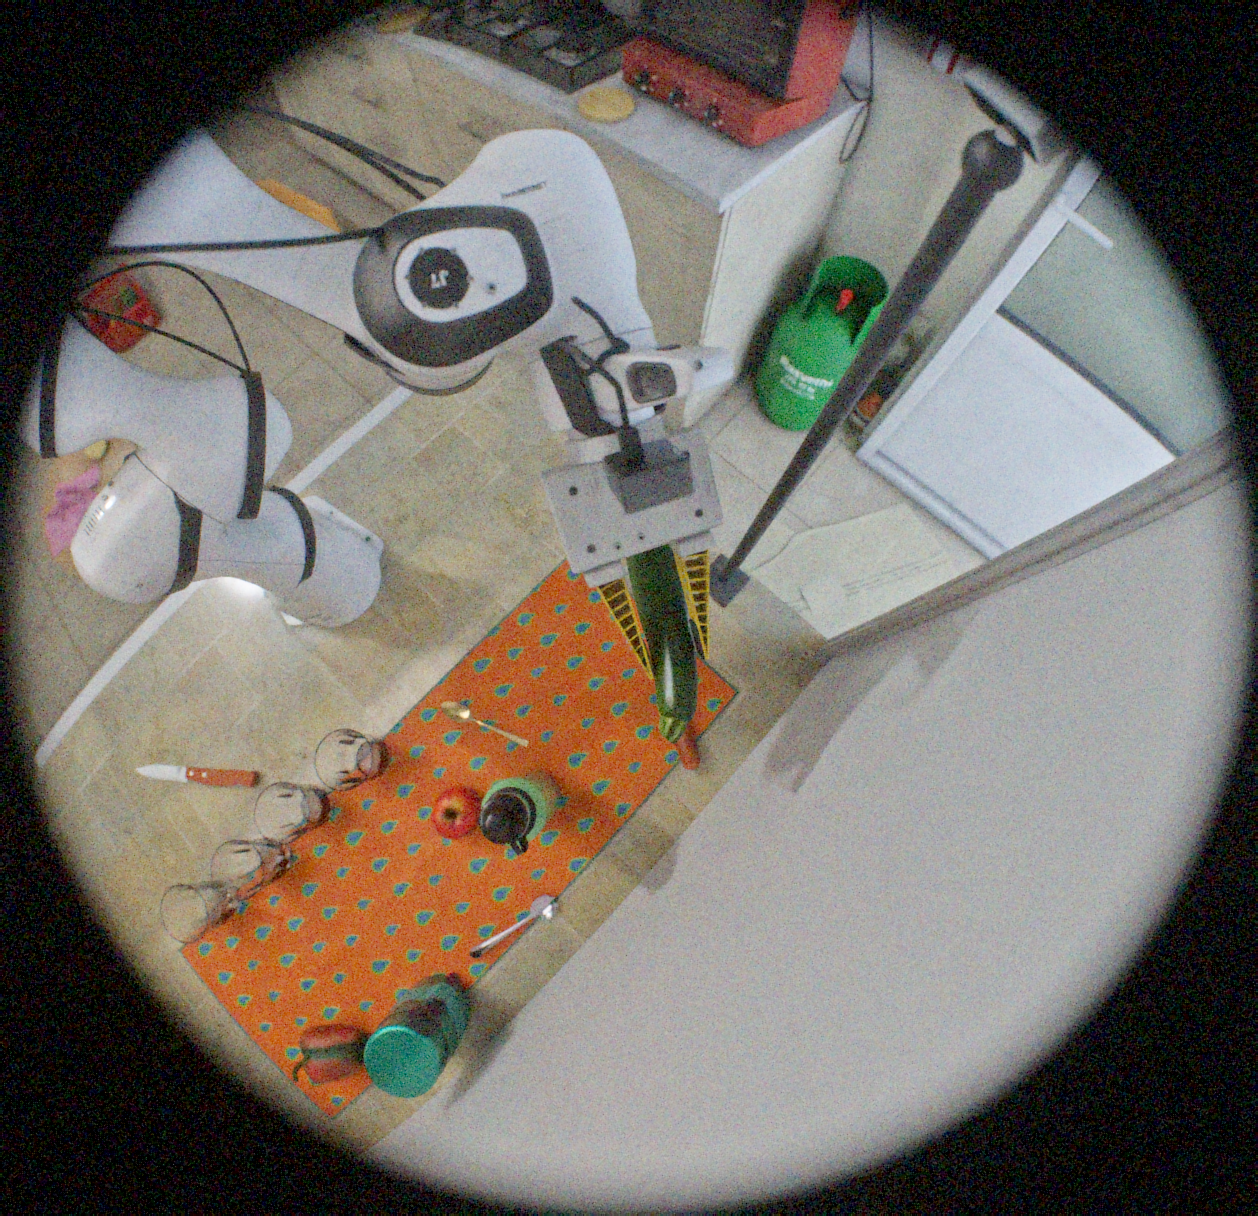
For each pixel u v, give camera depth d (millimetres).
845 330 1459
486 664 791
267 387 1893
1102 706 221
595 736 767
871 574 1735
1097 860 164
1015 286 1069
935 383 1421
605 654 798
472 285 283
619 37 1134
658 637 452
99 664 1613
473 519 850
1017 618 364
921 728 372
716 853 547
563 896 712
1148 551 269
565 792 746
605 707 778
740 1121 205
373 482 864
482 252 280
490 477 870
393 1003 667
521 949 692
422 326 283
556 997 592
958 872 226
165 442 436
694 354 315
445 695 778
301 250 345
